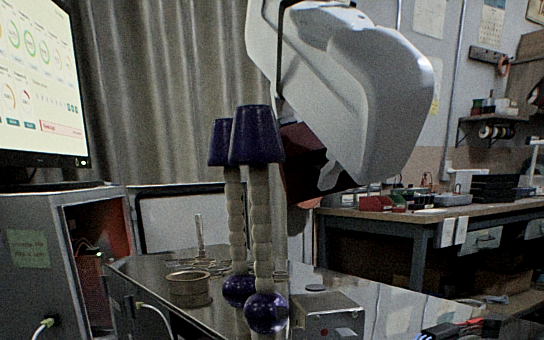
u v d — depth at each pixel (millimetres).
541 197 2233
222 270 511
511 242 3342
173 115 1409
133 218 1065
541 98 2535
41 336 767
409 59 250
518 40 2573
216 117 1495
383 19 1918
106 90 1248
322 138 311
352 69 246
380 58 246
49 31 861
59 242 701
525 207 1953
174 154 1445
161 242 1148
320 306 288
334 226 1958
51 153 872
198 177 1500
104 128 1272
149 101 1334
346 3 1774
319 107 301
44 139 843
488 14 2331
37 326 759
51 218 684
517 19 2503
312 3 289
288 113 376
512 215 1941
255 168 314
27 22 776
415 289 1658
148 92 1324
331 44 252
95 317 1098
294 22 272
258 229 333
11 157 726
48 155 859
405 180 2353
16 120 742
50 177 1260
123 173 1390
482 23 2324
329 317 278
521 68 2547
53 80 880
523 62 2531
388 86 240
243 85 1548
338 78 276
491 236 1862
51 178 1265
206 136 1529
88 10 1163
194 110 1466
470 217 1701
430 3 2052
